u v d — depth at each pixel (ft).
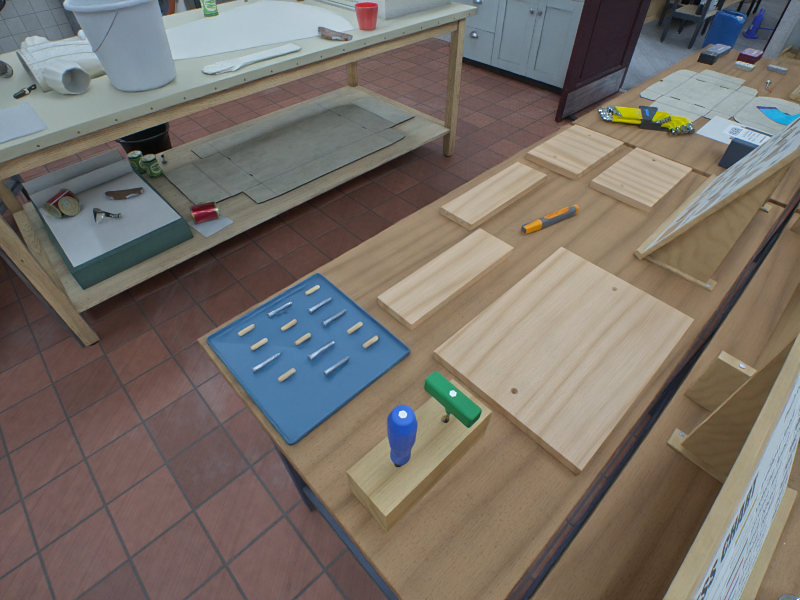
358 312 2.539
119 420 5.102
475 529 1.737
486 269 2.727
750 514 1.071
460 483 1.866
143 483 4.588
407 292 2.579
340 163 7.836
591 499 4.443
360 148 8.216
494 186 3.361
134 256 5.956
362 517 1.773
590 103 10.951
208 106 5.278
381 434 2.026
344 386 2.195
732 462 1.786
